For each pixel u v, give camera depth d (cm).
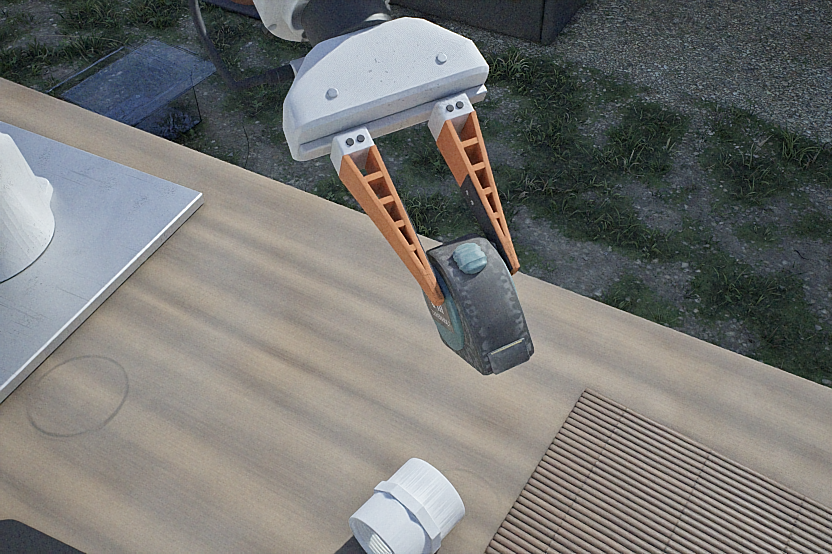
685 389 68.0
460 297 40.8
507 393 67.9
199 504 61.3
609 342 71.5
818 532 58.8
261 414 66.7
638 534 58.8
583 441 64.1
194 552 58.7
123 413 66.9
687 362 69.9
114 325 73.4
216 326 73.2
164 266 78.5
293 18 46.9
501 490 61.8
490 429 65.5
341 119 42.1
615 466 62.6
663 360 70.1
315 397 67.8
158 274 77.8
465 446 64.4
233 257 79.3
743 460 63.4
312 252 79.6
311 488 62.0
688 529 59.0
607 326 72.8
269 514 60.6
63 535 59.7
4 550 58.5
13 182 74.6
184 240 81.0
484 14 271.4
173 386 68.7
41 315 72.4
